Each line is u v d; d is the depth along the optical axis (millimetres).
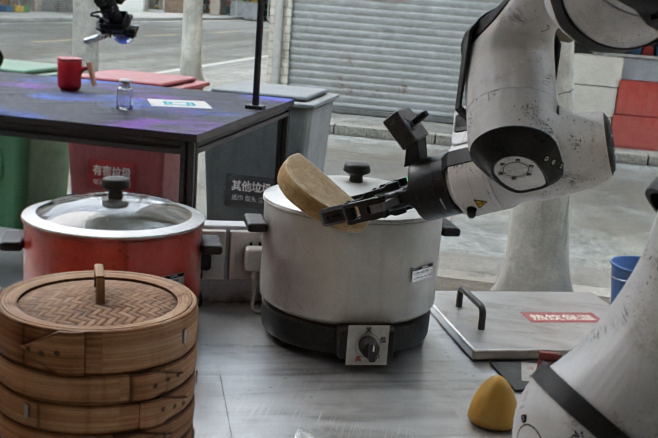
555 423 567
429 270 1362
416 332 1381
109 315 938
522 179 965
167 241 1267
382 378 1290
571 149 957
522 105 926
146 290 1023
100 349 895
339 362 1335
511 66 948
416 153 1091
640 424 553
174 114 2960
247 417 1138
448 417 1183
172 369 949
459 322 1489
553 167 953
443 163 1061
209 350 1342
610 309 607
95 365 898
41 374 901
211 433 1090
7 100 2982
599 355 580
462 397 1247
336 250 1295
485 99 945
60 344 886
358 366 1326
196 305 992
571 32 765
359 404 1200
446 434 1135
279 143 3686
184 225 1304
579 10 740
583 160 972
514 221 4150
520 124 918
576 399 564
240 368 1286
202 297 1545
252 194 3924
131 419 924
